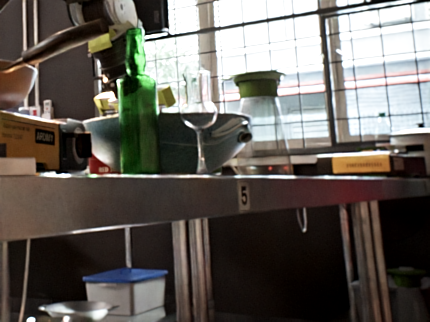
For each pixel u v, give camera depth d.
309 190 1.258
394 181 1.894
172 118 1.089
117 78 1.136
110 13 1.104
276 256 3.812
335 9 3.754
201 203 0.874
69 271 4.528
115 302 3.365
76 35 0.830
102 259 4.404
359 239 1.711
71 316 2.999
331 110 3.705
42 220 0.601
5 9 5.125
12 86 0.951
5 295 2.389
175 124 1.089
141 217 0.744
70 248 4.546
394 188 1.881
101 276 3.466
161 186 0.791
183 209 0.830
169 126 1.089
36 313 4.621
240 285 3.901
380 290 1.775
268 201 1.076
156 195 0.778
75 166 1.093
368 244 1.703
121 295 3.351
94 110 4.579
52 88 4.793
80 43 0.850
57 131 1.039
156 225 4.227
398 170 2.535
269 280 3.818
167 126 1.089
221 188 0.932
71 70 4.724
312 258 3.710
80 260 4.492
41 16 4.929
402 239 3.327
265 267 3.837
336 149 3.663
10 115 0.892
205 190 0.889
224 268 3.962
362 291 1.698
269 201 1.080
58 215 0.621
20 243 4.774
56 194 0.622
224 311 3.933
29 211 0.587
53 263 4.604
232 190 0.963
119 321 3.197
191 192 0.854
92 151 1.213
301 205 1.208
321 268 3.680
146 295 3.440
